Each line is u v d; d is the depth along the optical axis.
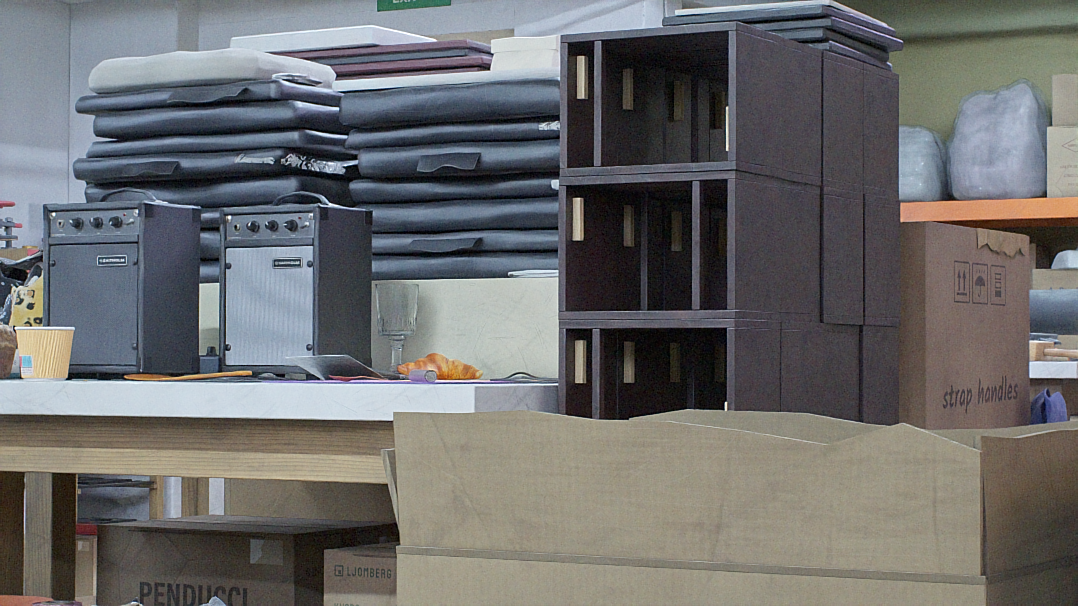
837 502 1.617
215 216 4.159
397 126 4.020
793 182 3.279
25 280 4.158
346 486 4.620
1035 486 1.667
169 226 3.657
